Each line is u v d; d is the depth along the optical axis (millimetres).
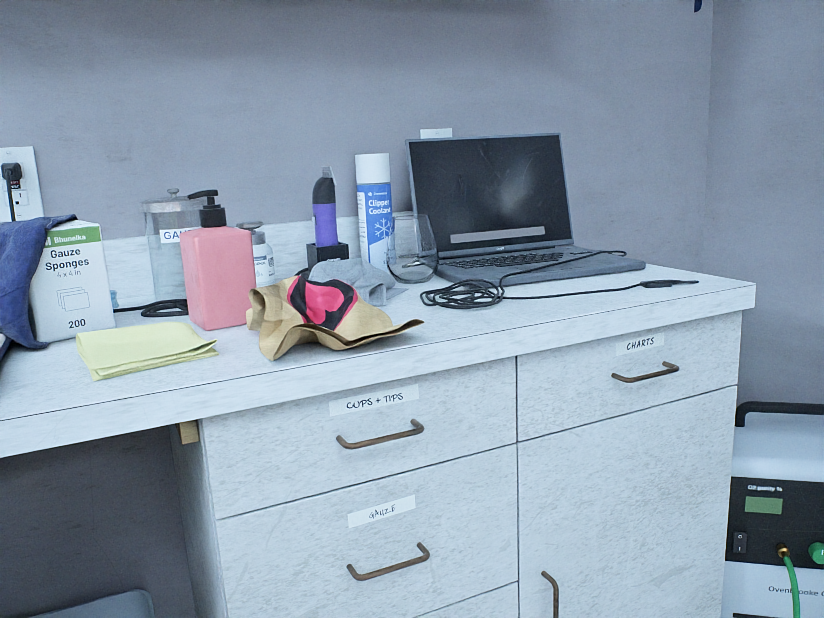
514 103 1421
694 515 1099
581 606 1027
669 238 1676
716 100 1629
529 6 1394
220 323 910
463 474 887
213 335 884
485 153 1313
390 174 1334
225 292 907
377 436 822
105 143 1113
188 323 955
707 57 1620
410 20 1293
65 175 1096
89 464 1196
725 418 1086
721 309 1006
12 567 1173
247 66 1184
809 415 1370
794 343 1532
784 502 1189
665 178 1634
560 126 1480
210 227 907
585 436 965
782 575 1224
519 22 1391
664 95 1586
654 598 1096
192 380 709
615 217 1591
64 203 1103
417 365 804
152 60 1119
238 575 779
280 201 1253
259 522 778
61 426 650
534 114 1447
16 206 1071
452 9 1324
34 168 1072
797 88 1439
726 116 1610
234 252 905
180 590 1311
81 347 830
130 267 1148
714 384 1060
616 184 1575
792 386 1551
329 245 1197
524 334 861
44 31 1046
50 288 876
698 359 1034
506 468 915
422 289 1103
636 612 1084
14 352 850
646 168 1604
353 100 1275
